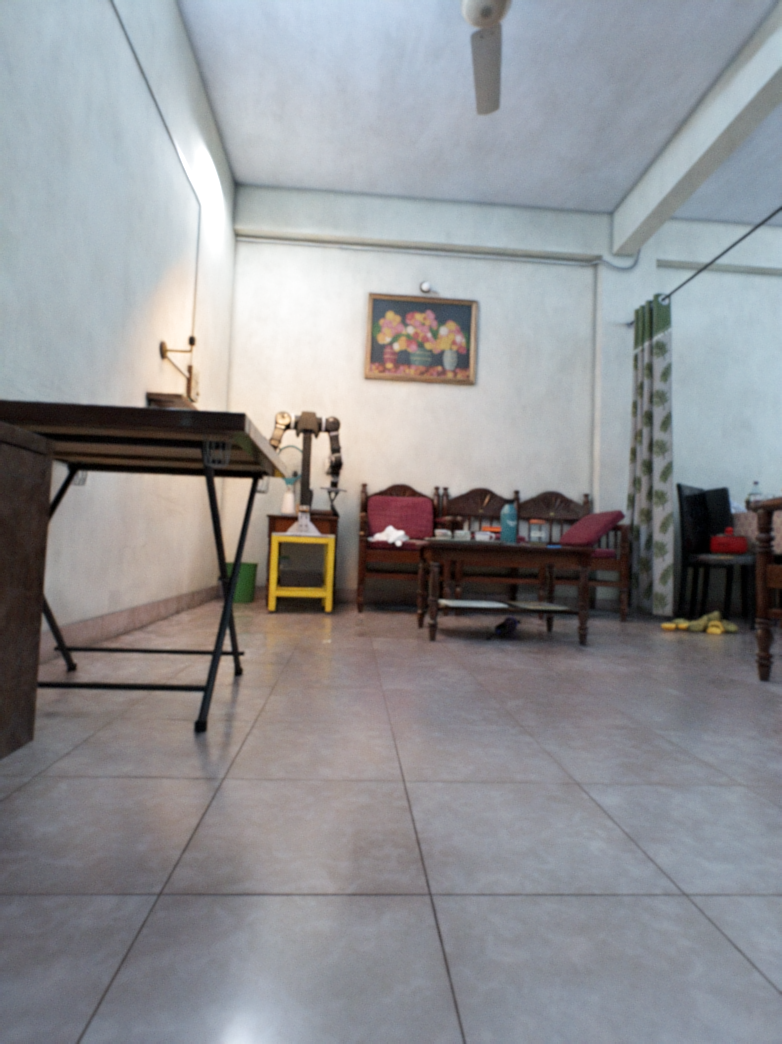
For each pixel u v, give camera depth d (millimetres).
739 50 2769
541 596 3401
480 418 4096
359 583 3334
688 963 530
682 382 4209
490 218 4058
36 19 1532
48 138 1614
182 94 2756
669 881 664
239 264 4036
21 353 1528
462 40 2773
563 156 3548
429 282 4120
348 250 4092
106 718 1188
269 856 684
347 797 855
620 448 4039
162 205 2547
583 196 3932
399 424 4055
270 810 804
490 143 3460
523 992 487
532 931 566
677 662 2116
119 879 626
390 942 542
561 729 1235
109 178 2009
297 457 3997
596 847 736
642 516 3677
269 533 3506
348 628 2679
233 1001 465
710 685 1740
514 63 2891
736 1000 487
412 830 762
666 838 767
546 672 1839
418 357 4069
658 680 1783
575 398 4149
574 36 2729
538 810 837
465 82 3020
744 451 4214
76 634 1886
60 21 1651
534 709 1388
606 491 4017
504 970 512
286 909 586
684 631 3072
